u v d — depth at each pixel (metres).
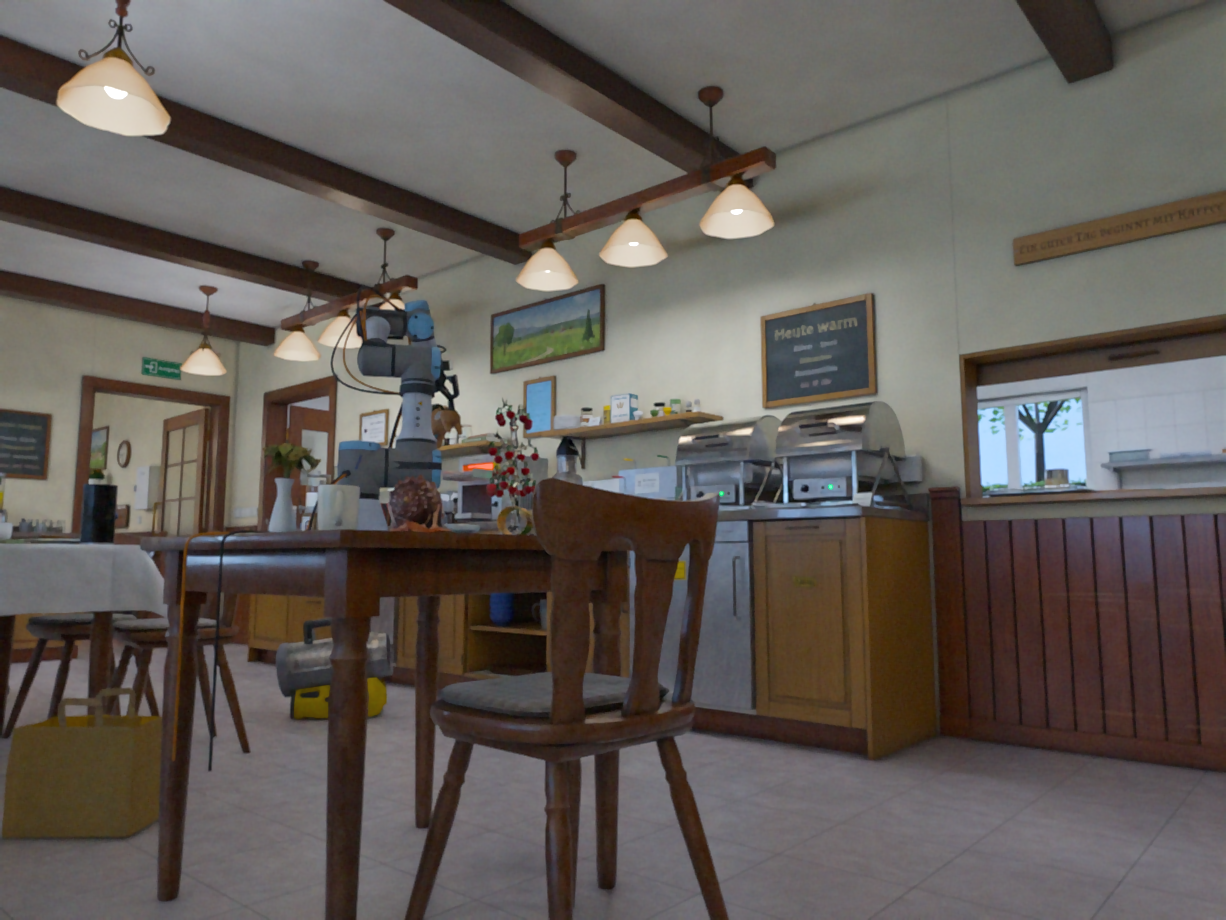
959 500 3.540
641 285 4.786
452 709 1.438
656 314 4.697
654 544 1.385
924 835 2.223
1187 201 3.097
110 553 2.788
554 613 1.310
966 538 3.501
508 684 1.560
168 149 4.243
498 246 5.186
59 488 6.755
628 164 4.405
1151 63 3.229
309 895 1.826
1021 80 3.535
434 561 1.570
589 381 4.981
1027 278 3.451
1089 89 3.362
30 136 4.113
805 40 3.356
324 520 1.671
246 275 5.688
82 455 6.875
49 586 2.648
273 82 3.649
